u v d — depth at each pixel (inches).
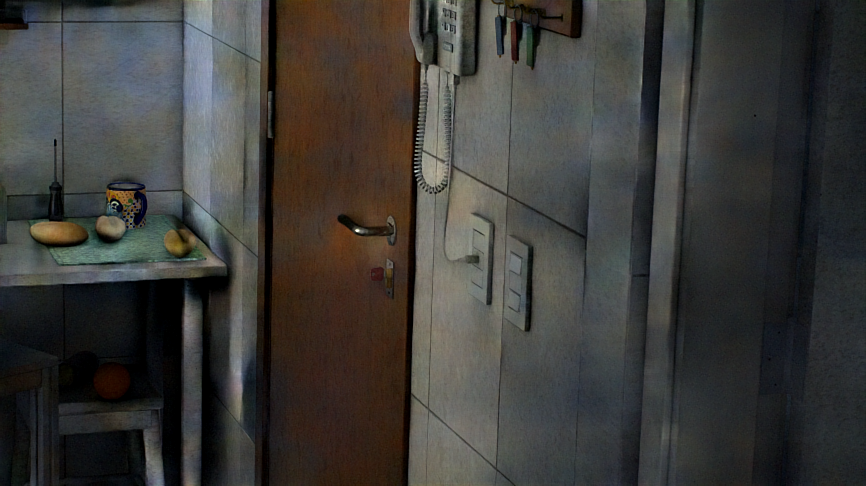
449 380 124.56
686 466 95.42
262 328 165.35
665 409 95.17
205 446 189.26
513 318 113.04
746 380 95.49
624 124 96.19
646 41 93.88
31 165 188.92
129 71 190.01
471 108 119.00
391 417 135.86
